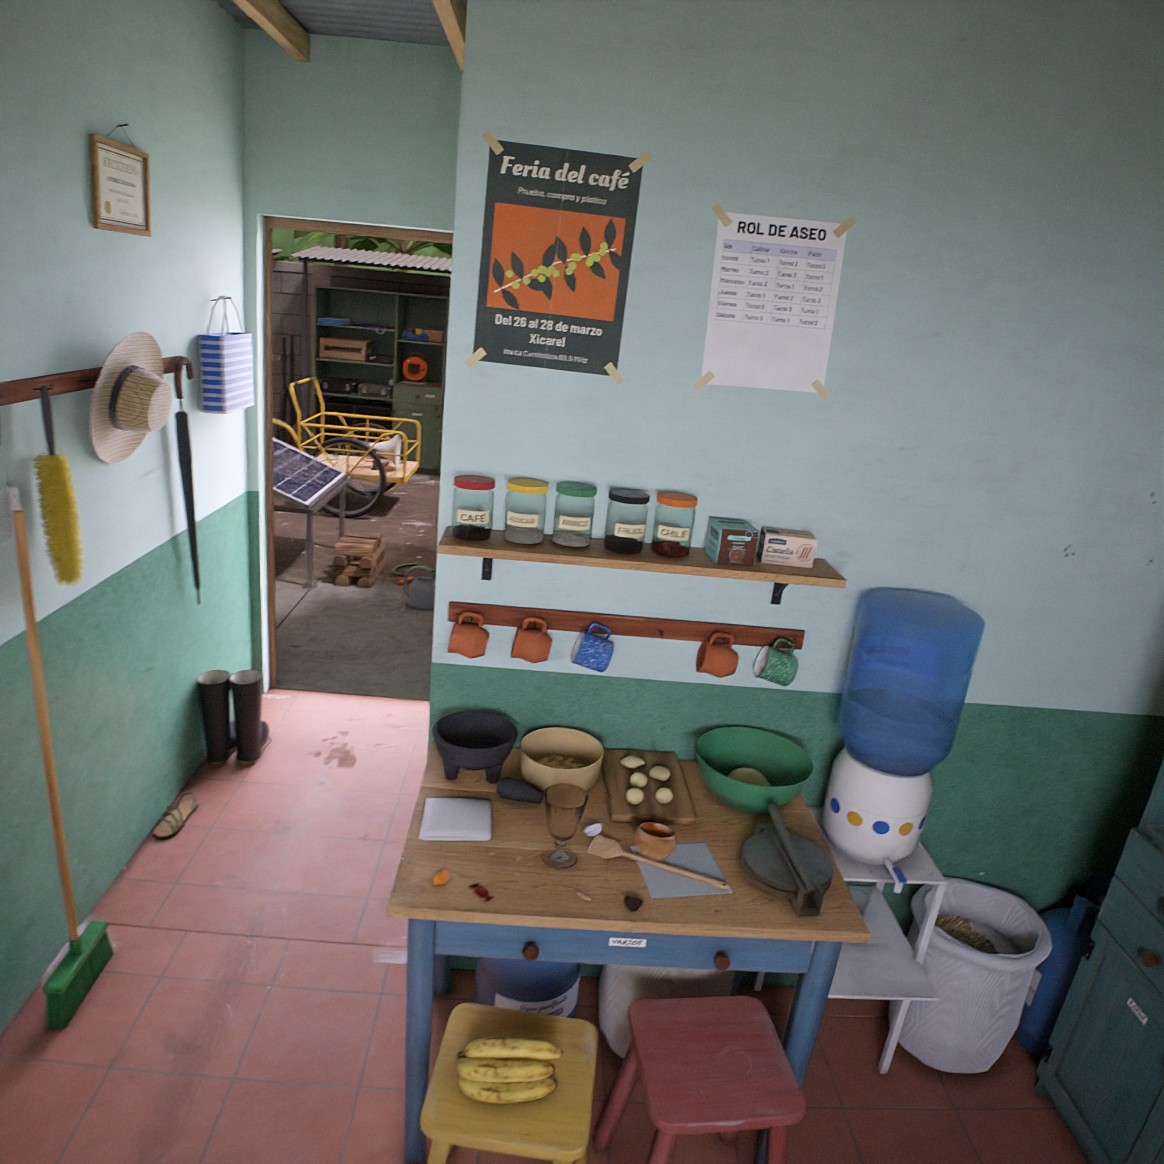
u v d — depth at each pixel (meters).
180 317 2.711
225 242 3.020
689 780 2.059
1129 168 1.745
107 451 2.313
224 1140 1.796
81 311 2.117
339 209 3.181
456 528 1.854
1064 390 1.897
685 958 1.637
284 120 3.073
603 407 1.881
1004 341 1.858
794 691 2.120
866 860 1.988
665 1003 1.744
